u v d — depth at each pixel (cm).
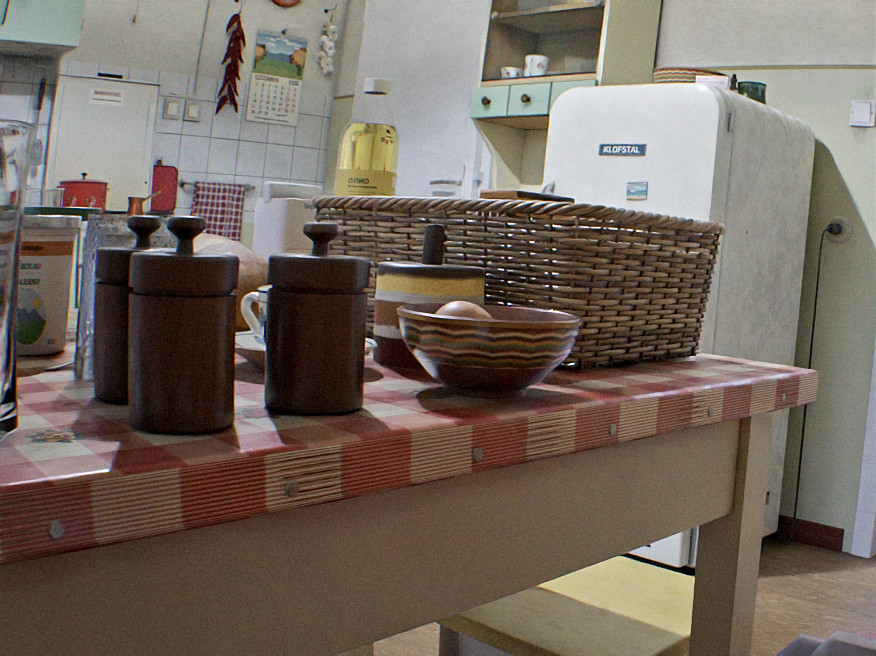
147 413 36.4
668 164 225.4
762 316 251.6
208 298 37.3
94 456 31.4
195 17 306.7
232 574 39.9
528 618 95.3
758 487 87.6
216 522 35.0
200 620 38.1
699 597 88.3
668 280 80.2
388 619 49.8
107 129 277.6
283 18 346.7
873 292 268.3
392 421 46.2
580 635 92.7
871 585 248.8
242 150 343.4
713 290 227.6
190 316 36.6
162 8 291.3
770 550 272.7
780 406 82.4
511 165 318.9
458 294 65.5
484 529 56.5
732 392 74.3
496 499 57.2
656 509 74.2
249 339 60.4
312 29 362.1
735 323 239.1
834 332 274.9
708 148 220.5
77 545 28.6
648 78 295.0
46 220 49.8
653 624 98.0
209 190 325.7
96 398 41.7
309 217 93.2
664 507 75.3
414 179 348.7
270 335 44.7
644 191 228.7
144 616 35.1
